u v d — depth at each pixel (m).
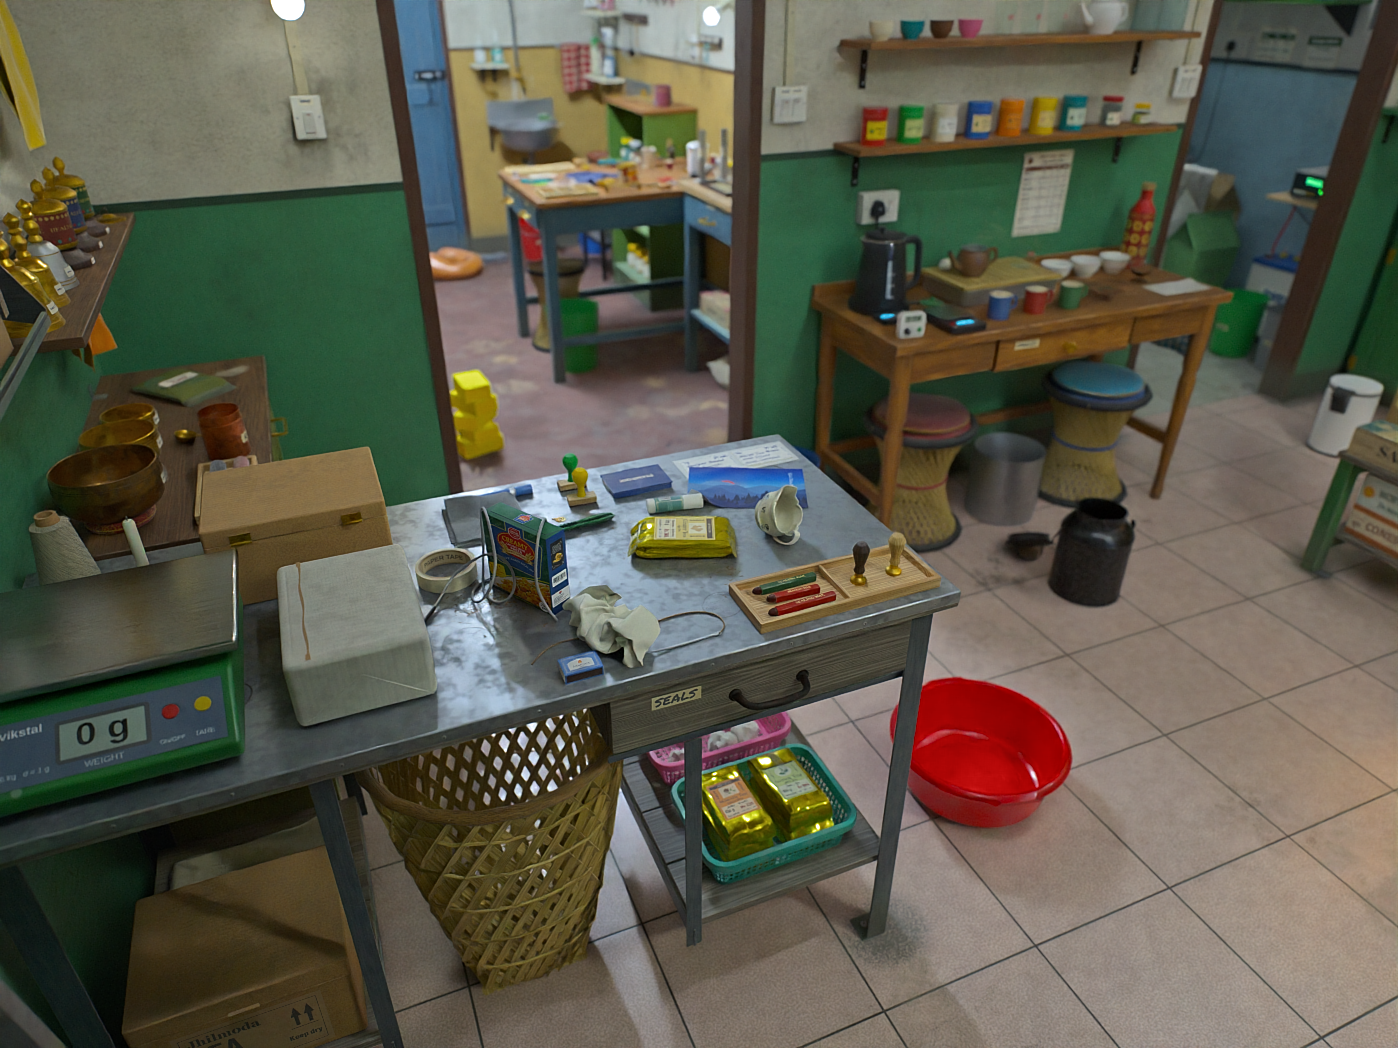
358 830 1.775
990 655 2.585
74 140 2.040
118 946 1.521
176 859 1.718
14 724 1.054
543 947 1.671
